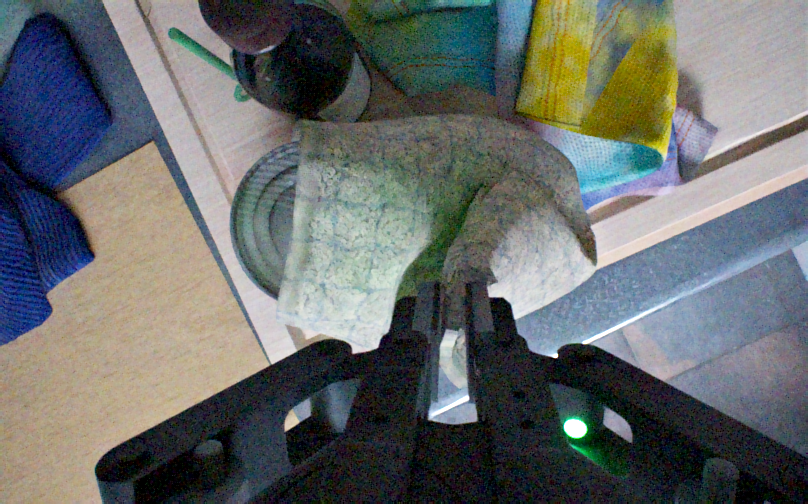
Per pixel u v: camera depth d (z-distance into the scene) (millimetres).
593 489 87
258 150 344
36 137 382
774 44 316
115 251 389
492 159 262
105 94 384
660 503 105
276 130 342
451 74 318
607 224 329
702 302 1240
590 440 125
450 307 167
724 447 94
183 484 98
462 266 173
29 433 403
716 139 321
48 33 362
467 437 100
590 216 334
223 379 388
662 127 291
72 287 393
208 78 344
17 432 404
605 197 324
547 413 96
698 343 1246
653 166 302
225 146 345
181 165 348
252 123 343
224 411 109
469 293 163
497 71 314
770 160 320
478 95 331
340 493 77
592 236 284
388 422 95
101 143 386
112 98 384
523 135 280
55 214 383
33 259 377
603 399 113
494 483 89
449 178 248
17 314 372
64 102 370
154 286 388
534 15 301
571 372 120
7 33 387
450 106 333
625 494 86
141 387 394
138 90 382
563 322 368
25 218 383
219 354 388
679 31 319
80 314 394
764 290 1228
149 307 390
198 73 344
